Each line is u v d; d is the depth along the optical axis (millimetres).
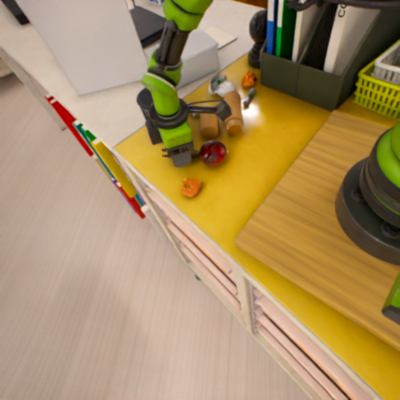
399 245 356
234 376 1122
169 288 1370
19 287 1519
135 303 1358
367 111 586
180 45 351
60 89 865
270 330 695
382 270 386
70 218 1727
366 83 554
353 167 434
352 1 240
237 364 1144
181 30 325
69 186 1884
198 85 750
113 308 1363
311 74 574
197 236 658
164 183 572
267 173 541
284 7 533
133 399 1139
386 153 327
